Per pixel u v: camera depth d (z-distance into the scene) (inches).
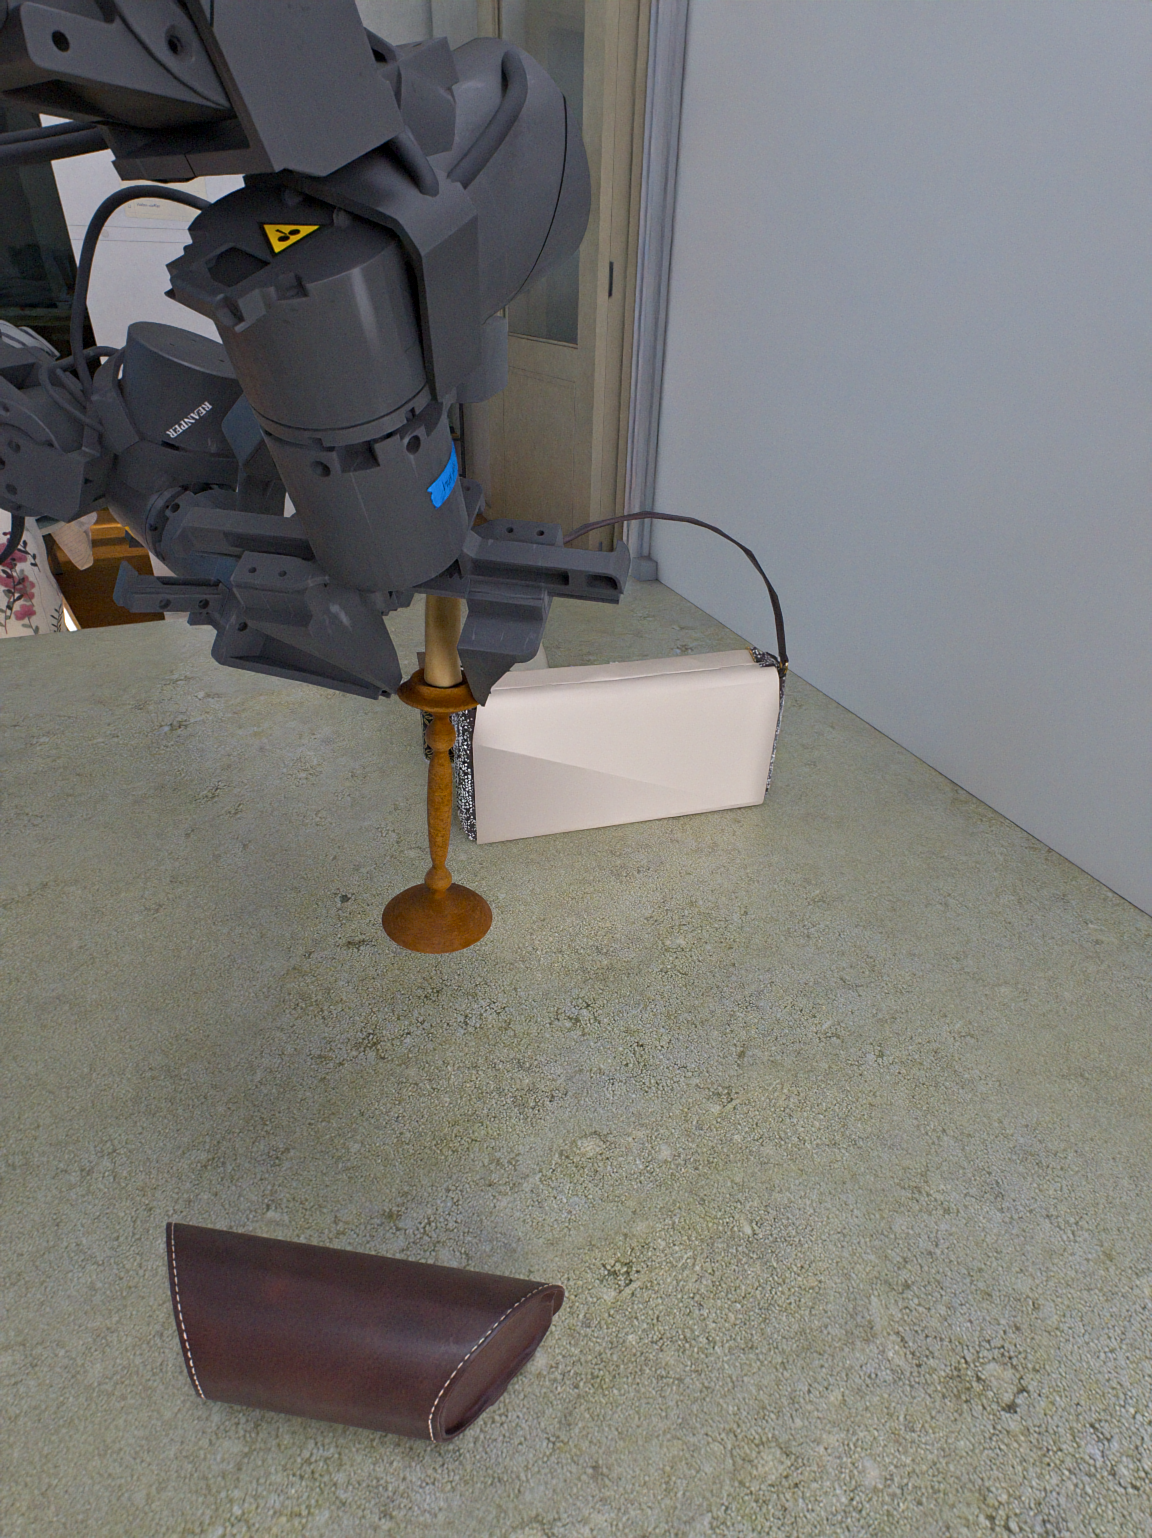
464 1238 15.32
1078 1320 14.40
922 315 26.90
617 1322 14.18
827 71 28.69
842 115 28.44
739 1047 19.21
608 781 25.38
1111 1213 16.06
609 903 23.36
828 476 32.40
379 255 8.09
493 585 12.15
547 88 9.17
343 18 6.93
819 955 21.83
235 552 12.74
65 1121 17.13
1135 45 19.79
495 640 12.03
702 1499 12.18
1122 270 21.00
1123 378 21.46
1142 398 21.12
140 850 24.83
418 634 39.40
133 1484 12.15
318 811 26.80
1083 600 23.60
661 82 36.02
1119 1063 19.11
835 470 31.98
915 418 27.94
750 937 22.34
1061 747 25.12
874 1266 15.09
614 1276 14.82
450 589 11.85
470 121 8.70
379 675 14.50
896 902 23.73
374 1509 11.99
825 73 28.79
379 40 8.10
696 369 39.49
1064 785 25.27
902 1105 18.00
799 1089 18.27
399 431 9.74
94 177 59.87
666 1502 12.14
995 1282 14.90
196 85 6.58
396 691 15.31
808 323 31.86
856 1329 14.18
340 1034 19.22
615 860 25.04
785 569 36.00
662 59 35.62
